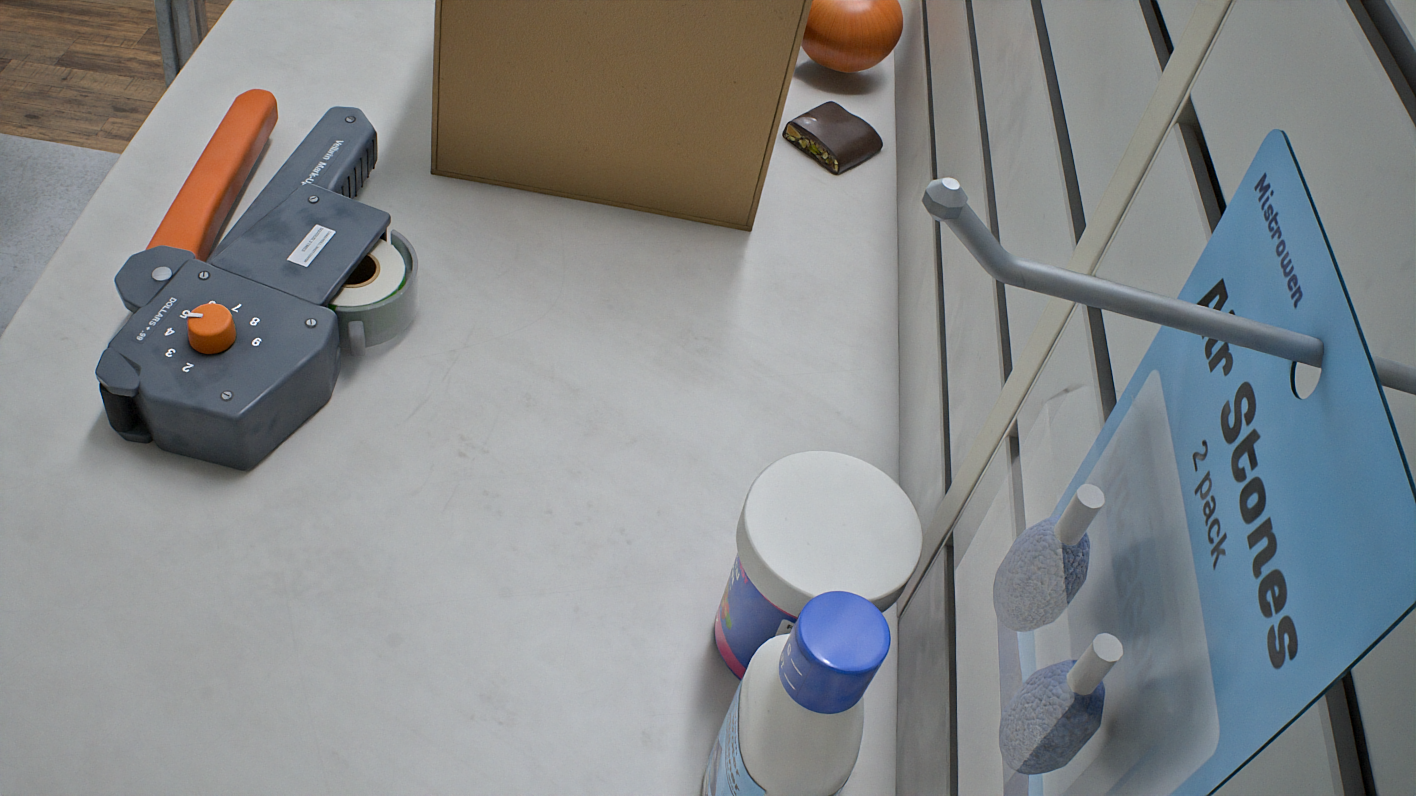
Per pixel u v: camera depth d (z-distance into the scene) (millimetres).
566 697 521
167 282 582
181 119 728
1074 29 465
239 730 484
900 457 638
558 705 518
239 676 500
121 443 565
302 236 618
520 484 591
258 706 492
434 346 640
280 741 484
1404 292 220
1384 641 206
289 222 624
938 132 693
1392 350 221
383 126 752
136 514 541
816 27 826
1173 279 334
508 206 721
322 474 575
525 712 513
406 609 536
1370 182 238
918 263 684
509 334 654
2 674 477
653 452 618
